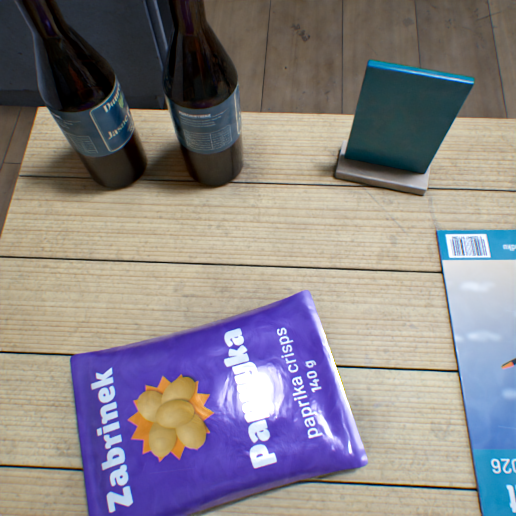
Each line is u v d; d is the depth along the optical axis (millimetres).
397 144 481
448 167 534
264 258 494
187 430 379
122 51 940
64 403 439
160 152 548
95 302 478
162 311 473
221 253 497
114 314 472
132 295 480
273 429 382
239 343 412
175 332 436
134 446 381
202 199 523
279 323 426
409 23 1212
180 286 483
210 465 372
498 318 461
